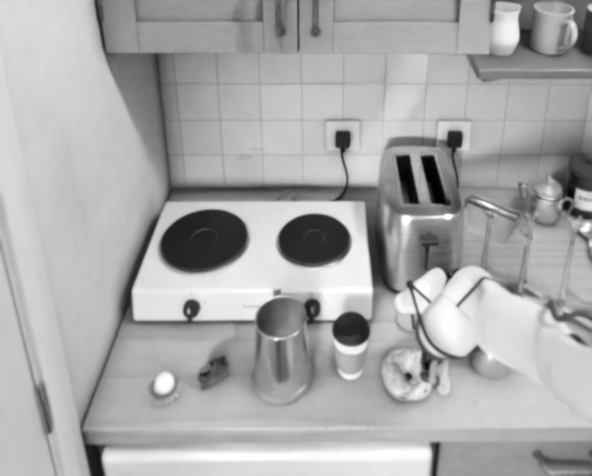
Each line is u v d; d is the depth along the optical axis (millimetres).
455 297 749
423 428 983
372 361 1092
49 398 855
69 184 939
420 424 987
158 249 1237
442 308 743
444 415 1001
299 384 1020
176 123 1474
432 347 829
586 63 1238
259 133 1487
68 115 934
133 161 1248
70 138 942
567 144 1511
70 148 942
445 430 985
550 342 568
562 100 1466
